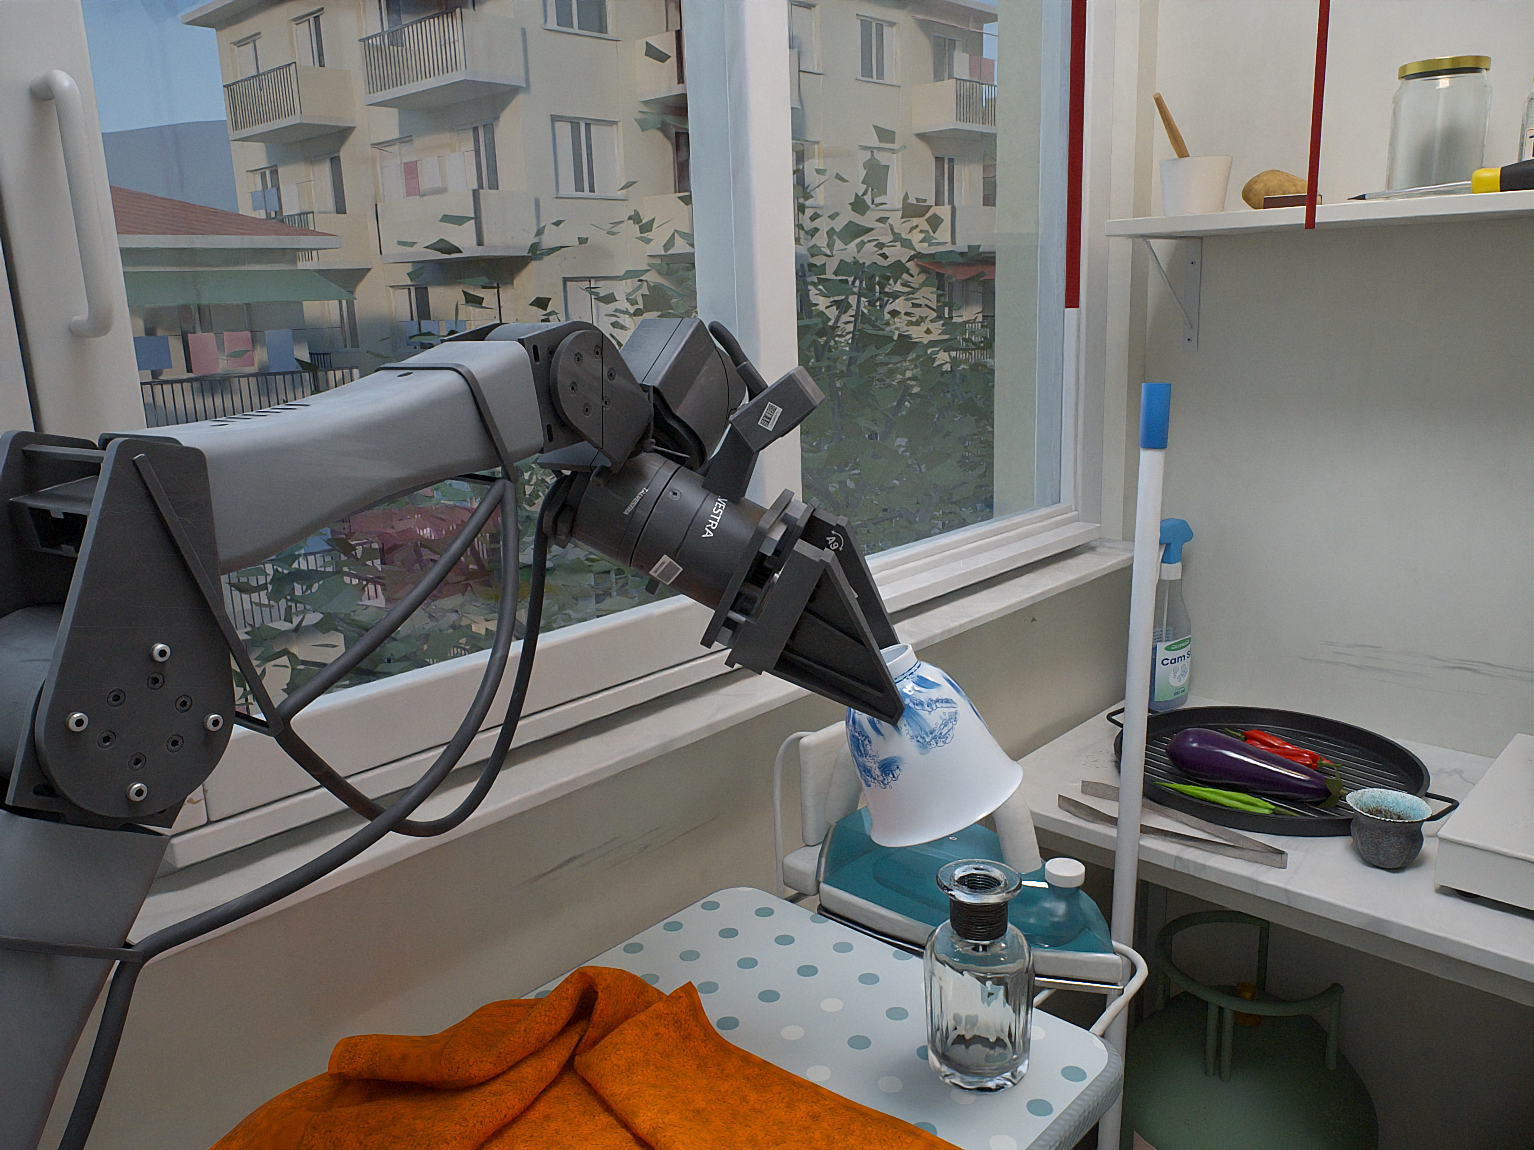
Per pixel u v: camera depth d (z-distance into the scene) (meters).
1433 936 1.010
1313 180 0.743
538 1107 0.704
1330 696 1.475
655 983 0.836
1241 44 1.401
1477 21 1.238
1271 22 1.374
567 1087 0.722
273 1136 0.674
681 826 1.026
